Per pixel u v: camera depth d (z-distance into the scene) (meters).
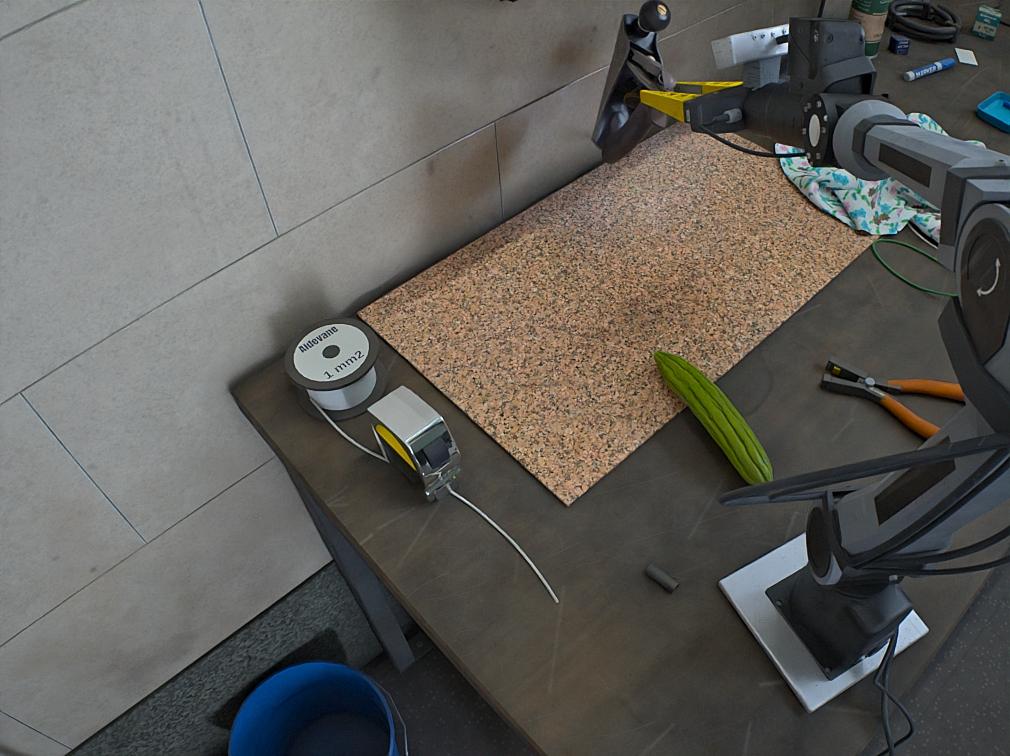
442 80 0.811
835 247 0.921
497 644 0.640
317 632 1.293
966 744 1.289
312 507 0.984
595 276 0.912
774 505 0.705
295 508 1.069
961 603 0.624
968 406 0.347
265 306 0.828
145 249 0.687
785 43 0.623
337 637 1.352
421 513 0.727
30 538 0.773
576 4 0.874
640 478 0.735
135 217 0.662
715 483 0.725
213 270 0.754
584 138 1.032
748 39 0.606
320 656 1.350
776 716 0.581
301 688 1.303
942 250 0.344
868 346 0.821
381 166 0.826
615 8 0.921
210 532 0.974
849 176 0.964
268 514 1.035
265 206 0.753
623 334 0.849
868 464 0.343
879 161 0.449
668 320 0.859
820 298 0.873
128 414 0.779
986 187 0.306
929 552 0.484
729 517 0.701
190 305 0.759
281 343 0.875
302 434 0.797
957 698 1.348
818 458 0.734
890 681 0.588
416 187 0.879
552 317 0.873
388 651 1.395
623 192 1.013
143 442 0.814
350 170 0.800
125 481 0.826
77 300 0.666
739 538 0.686
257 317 0.829
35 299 0.635
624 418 0.776
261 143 0.708
